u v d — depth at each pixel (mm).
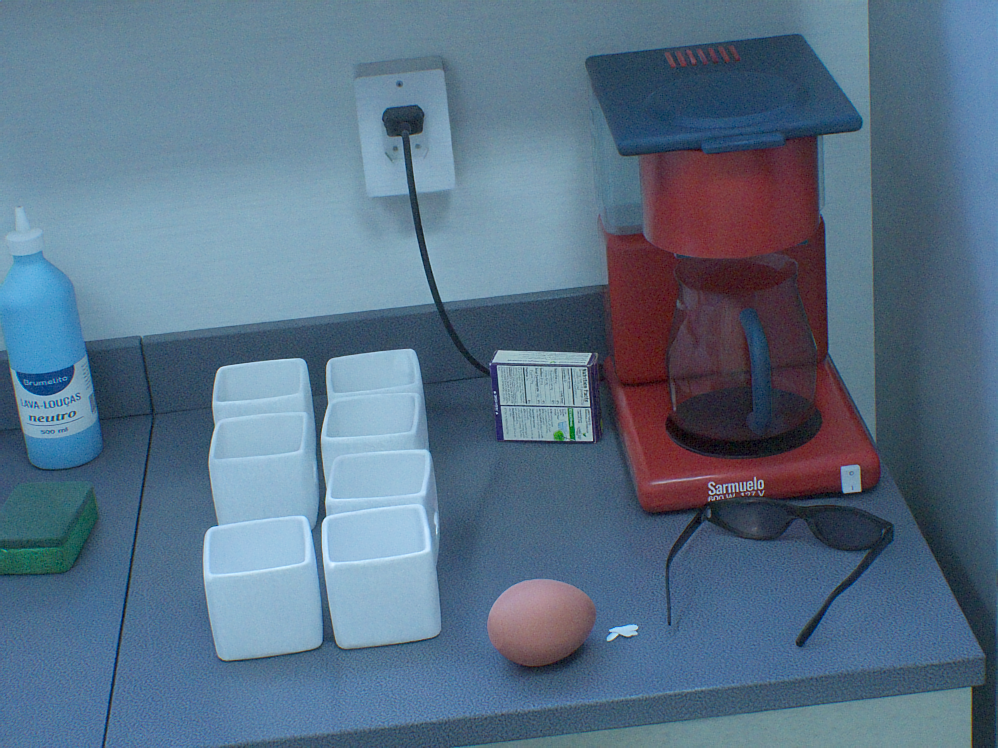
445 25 1849
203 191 1894
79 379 1850
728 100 1638
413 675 1533
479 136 1891
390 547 1621
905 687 1498
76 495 1756
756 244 1638
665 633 1553
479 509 1743
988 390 1609
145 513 1787
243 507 1716
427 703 1500
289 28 1840
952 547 1780
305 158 1888
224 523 1724
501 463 1811
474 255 1936
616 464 1791
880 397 1998
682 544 1612
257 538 1613
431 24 1848
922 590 1575
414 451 1687
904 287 1849
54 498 1755
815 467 1693
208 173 1887
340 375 1862
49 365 1829
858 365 2008
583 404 1812
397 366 1864
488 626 1514
